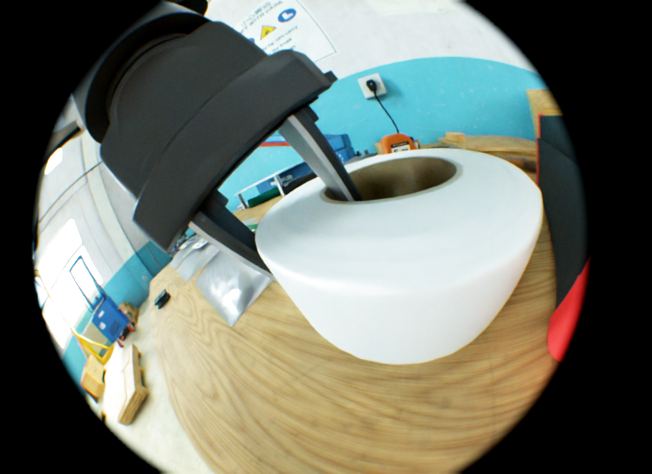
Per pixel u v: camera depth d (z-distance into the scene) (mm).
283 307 98
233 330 93
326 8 182
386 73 355
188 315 124
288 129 64
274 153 801
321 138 62
